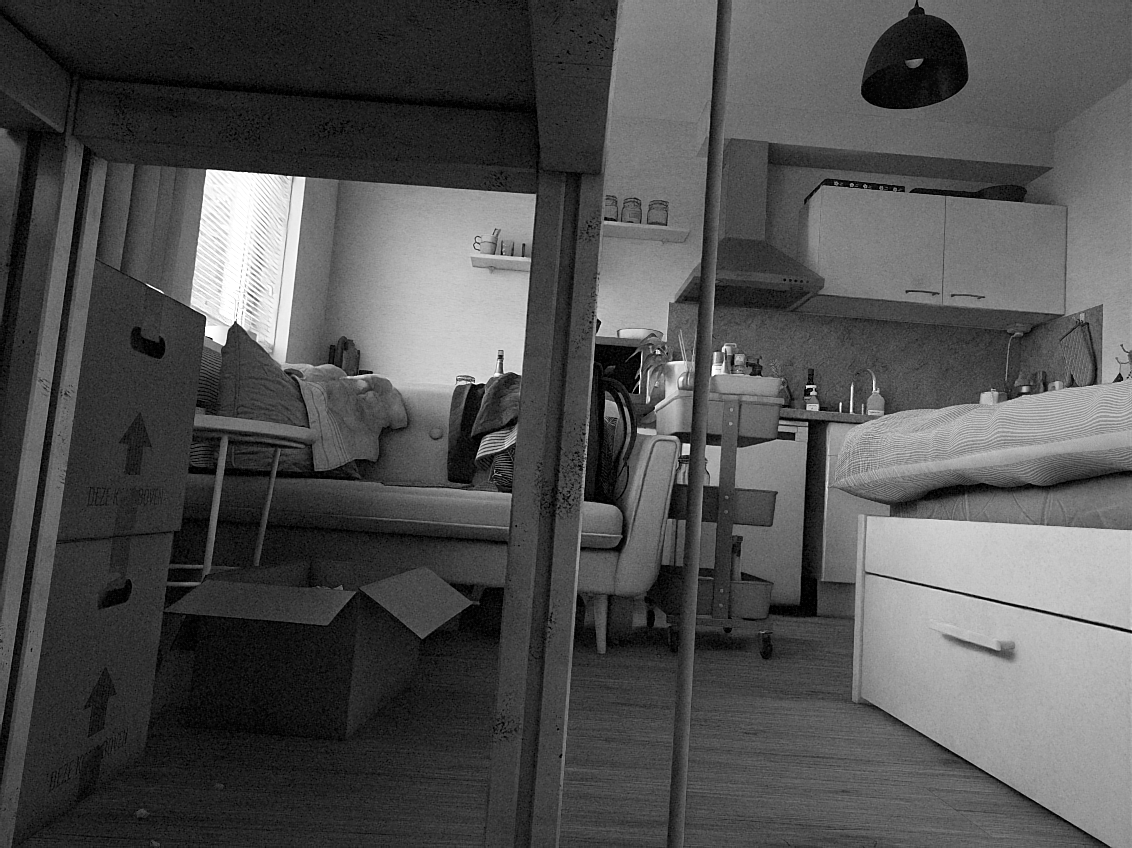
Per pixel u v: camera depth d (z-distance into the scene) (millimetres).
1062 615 1250
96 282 949
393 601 1404
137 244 1885
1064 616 1245
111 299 981
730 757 1391
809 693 1947
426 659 2001
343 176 494
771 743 1495
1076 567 1183
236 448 2105
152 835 937
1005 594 1348
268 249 3522
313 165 481
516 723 433
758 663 2286
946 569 1540
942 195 3952
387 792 1115
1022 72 3581
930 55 2656
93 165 490
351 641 1334
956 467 1434
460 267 4111
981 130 4062
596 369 2233
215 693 1339
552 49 338
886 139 4034
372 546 2153
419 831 996
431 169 473
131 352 1035
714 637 2693
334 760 1228
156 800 1035
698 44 3536
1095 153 3765
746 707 1757
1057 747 1195
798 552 3473
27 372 452
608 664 2107
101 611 1021
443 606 1602
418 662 1959
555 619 438
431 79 445
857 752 1482
